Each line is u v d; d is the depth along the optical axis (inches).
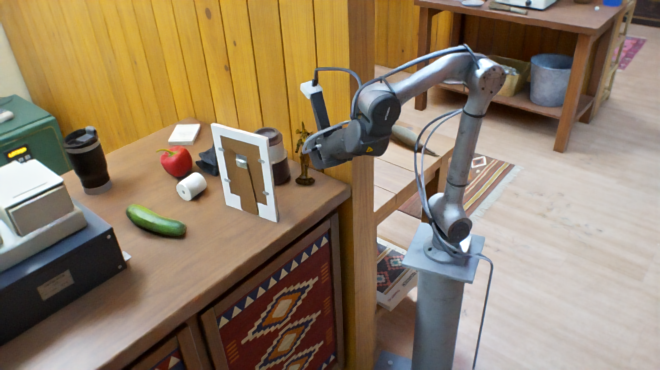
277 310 52.81
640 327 78.67
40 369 35.11
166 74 66.79
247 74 55.46
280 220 47.82
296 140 55.14
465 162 43.31
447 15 148.67
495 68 38.42
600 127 131.46
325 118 42.78
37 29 88.92
